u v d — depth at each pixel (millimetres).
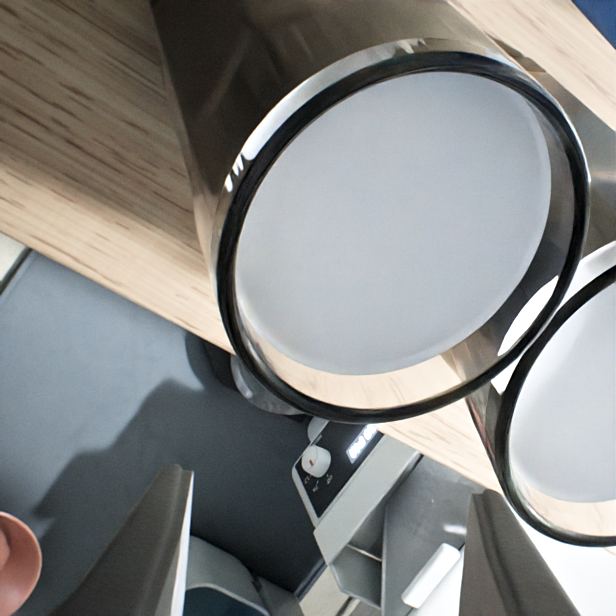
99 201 453
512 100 361
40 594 1667
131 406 1594
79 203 451
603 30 317
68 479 1609
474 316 387
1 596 1620
